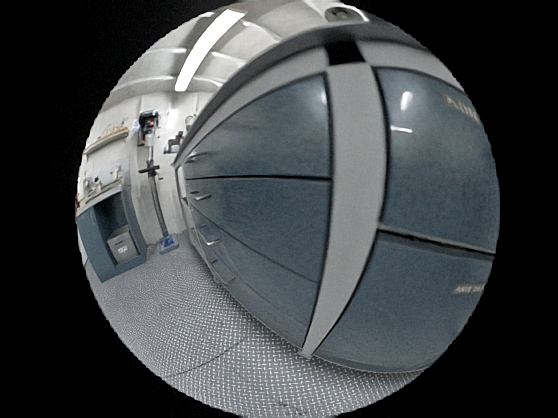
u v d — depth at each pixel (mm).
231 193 207
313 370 234
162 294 496
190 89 935
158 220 1137
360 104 65
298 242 143
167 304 442
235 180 189
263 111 120
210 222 343
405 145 57
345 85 65
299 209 129
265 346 370
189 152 369
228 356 277
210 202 294
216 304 578
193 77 675
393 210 75
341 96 71
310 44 52
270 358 306
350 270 110
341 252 112
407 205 67
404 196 67
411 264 70
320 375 200
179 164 618
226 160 193
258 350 344
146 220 955
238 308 580
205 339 332
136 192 820
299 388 139
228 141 176
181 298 537
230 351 309
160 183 1102
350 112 73
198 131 263
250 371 221
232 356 284
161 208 1163
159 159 1013
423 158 50
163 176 1119
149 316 268
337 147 89
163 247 968
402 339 67
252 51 598
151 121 588
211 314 500
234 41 377
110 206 451
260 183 154
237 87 129
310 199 118
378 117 62
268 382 171
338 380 150
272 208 153
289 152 117
